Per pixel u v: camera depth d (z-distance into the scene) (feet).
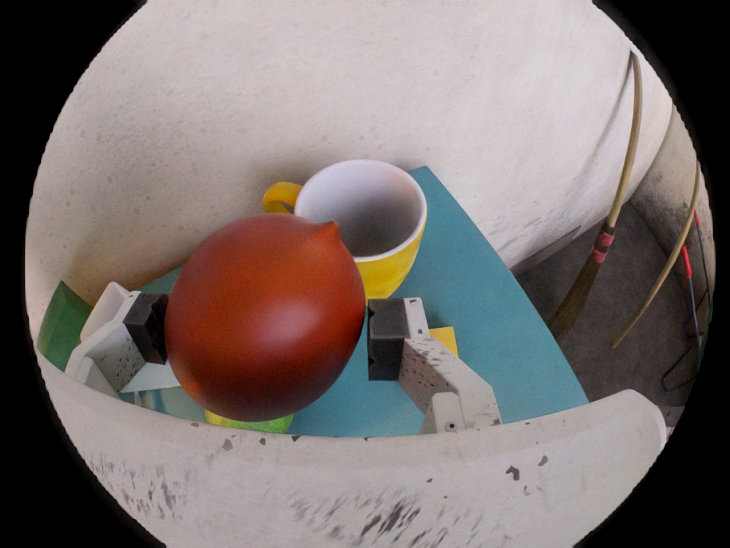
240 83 0.730
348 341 0.262
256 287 0.214
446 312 0.971
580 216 3.601
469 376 0.222
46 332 0.468
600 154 2.297
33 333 0.726
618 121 1.930
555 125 1.594
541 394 0.835
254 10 0.559
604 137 2.050
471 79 1.076
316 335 0.230
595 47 1.070
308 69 0.795
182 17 0.459
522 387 0.850
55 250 0.688
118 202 0.782
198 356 0.221
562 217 3.170
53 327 0.480
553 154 1.880
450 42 0.890
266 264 0.222
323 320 0.232
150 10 0.354
